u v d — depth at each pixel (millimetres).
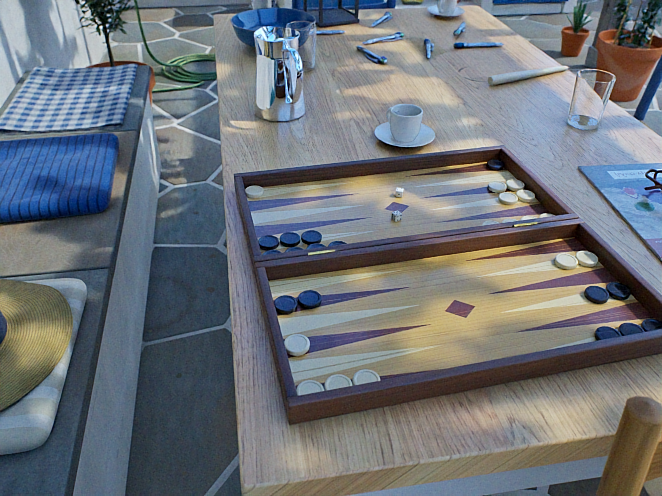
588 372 675
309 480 565
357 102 1290
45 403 953
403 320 731
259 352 694
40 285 1169
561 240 872
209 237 2177
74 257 1329
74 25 3094
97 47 3609
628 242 881
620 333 708
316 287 780
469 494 707
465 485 694
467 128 1191
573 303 760
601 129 1194
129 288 1607
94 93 2060
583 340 707
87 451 1077
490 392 650
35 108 1947
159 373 1651
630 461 487
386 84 1376
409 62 1498
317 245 845
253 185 975
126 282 1574
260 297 757
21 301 1116
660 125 3004
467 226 899
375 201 953
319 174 997
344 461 579
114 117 1880
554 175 1041
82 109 1952
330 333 712
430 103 1290
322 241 863
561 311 748
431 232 841
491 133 1174
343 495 590
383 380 622
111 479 1230
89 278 1270
